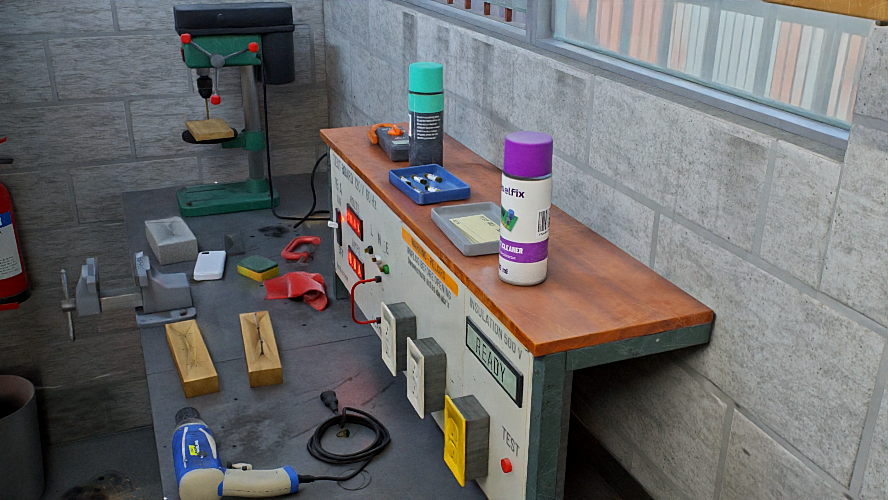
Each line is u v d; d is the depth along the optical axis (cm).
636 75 127.9
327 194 277.3
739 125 102.8
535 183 110.0
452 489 140.5
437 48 190.1
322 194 277.2
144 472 286.9
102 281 286.1
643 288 115.5
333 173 190.5
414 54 205.0
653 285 116.4
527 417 109.2
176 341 177.9
